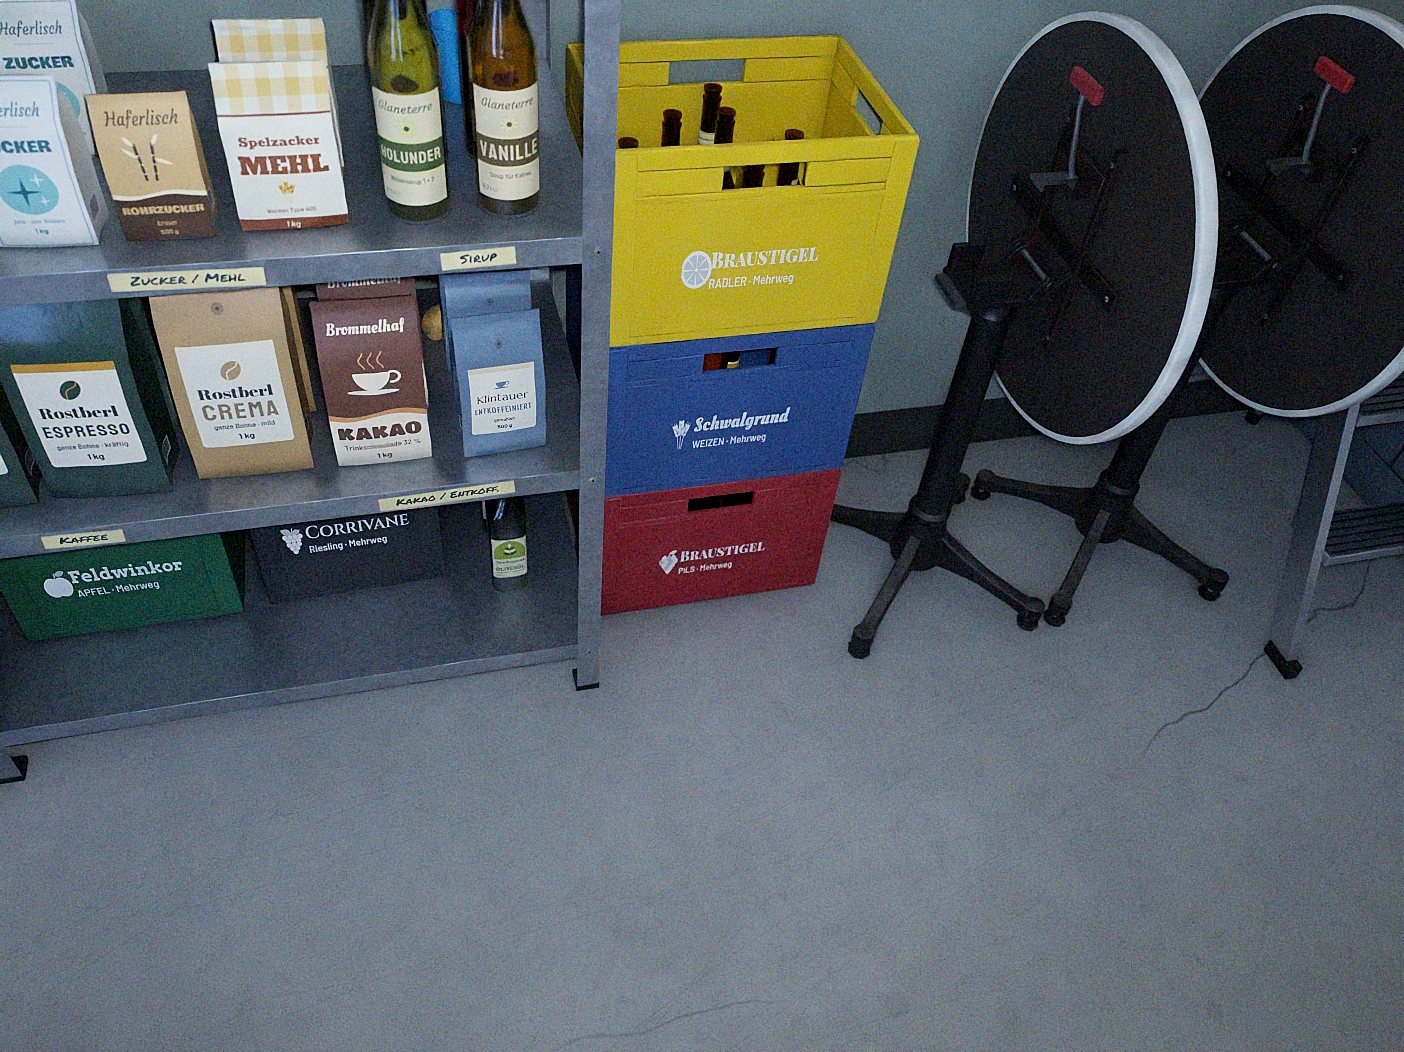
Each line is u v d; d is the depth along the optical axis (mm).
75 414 1333
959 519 2247
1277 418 2551
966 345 1759
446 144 1395
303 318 1715
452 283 1474
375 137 1393
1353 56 1586
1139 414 1535
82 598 1684
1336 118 1627
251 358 1353
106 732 1770
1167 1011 1602
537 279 1834
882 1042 1541
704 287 1543
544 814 1734
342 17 1486
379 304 1375
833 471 1876
